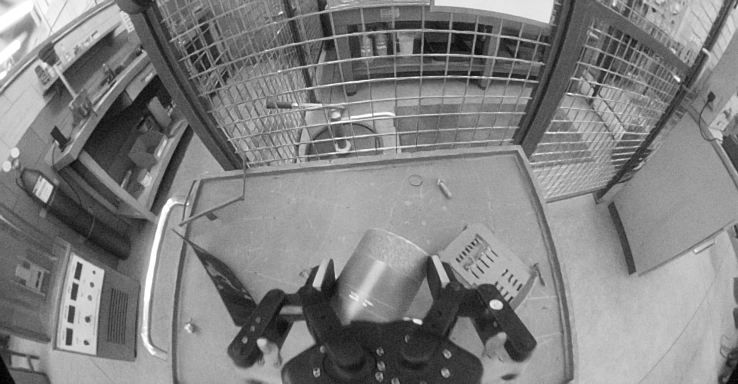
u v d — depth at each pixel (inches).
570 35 11.48
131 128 50.65
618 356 16.94
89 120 20.75
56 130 15.40
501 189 13.37
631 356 15.00
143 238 43.76
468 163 14.71
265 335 3.43
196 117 17.03
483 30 65.20
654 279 22.55
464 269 8.95
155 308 32.52
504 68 59.13
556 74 14.81
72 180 24.81
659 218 19.87
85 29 20.00
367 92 67.17
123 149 47.15
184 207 13.07
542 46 69.97
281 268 11.73
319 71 77.35
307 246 12.43
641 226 25.20
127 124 48.46
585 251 33.91
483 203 12.98
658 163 20.59
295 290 10.99
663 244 17.67
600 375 16.47
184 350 8.19
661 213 19.42
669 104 14.34
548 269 10.01
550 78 15.46
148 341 7.69
